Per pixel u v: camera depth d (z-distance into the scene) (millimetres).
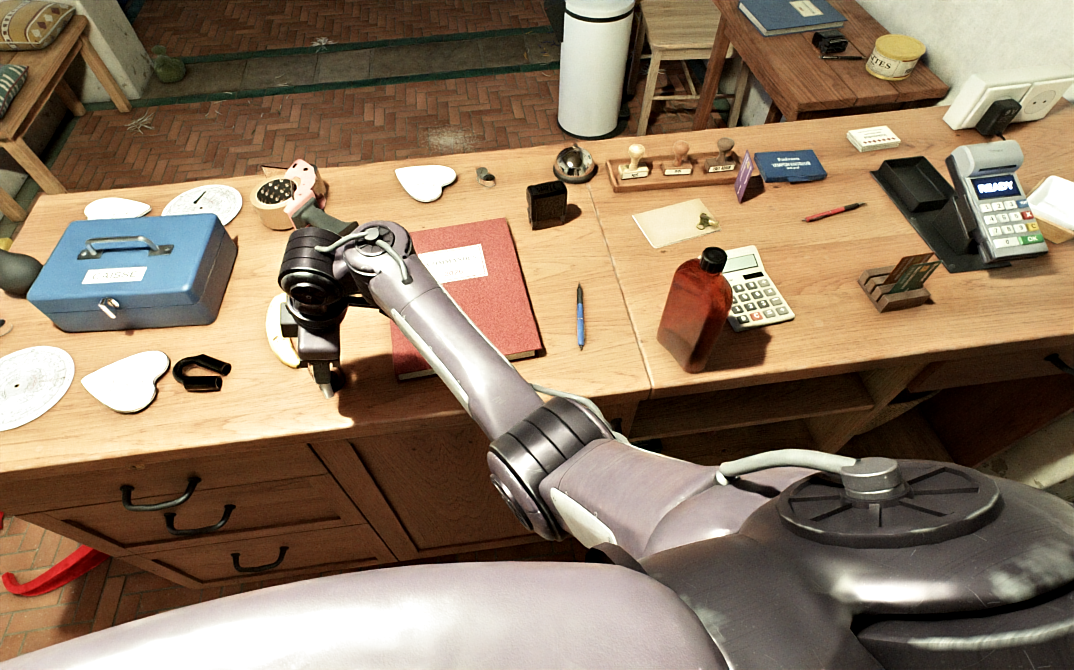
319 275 558
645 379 844
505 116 2851
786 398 1136
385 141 2747
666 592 103
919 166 1106
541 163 1152
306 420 814
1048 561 128
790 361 857
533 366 861
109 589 1550
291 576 1561
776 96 1724
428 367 833
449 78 3076
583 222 1047
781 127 1210
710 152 1137
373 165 1160
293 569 1428
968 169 910
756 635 128
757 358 861
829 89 1579
